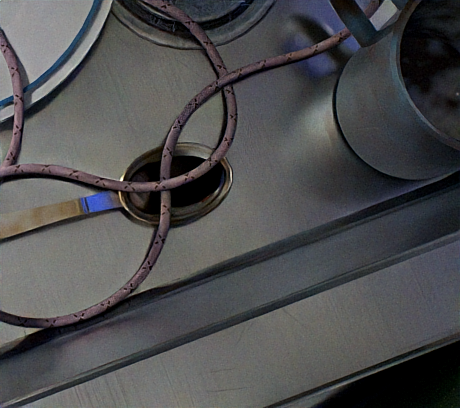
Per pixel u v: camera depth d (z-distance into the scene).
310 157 0.575
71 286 0.563
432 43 0.577
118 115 0.576
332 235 0.560
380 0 0.582
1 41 0.566
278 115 0.577
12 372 0.468
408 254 0.387
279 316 0.381
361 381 0.558
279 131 0.576
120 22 0.583
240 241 0.568
